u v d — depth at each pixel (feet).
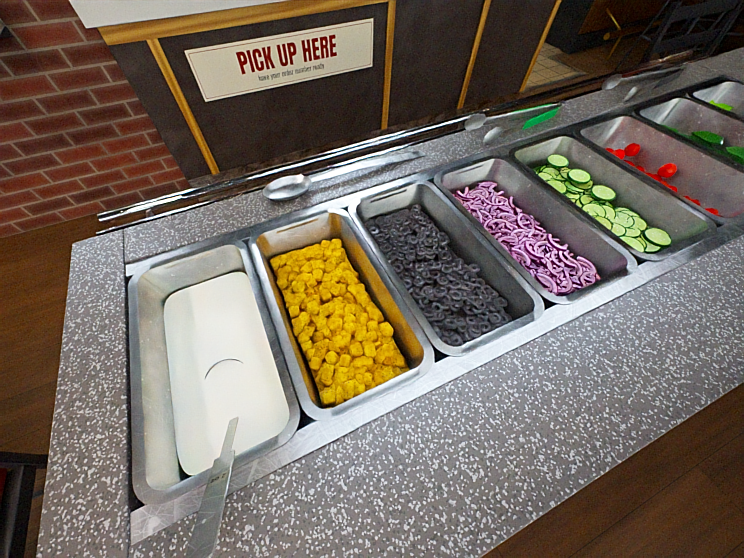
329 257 1.719
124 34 3.824
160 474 1.059
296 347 1.363
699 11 4.054
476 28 5.694
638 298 1.341
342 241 1.809
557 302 1.339
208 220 1.659
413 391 1.141
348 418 1.091
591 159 1.995
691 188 2.026
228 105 4.920
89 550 0.892
